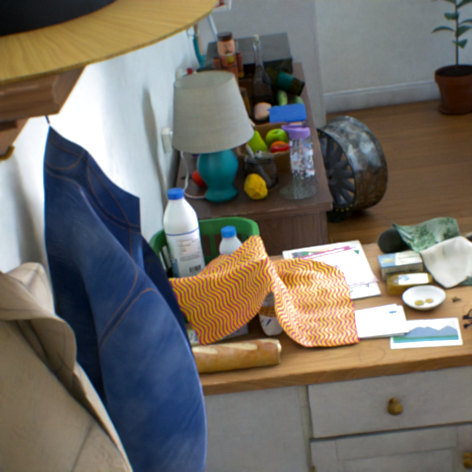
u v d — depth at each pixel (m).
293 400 1.948
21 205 1.270
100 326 1.302
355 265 2.252
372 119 5.770
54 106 0.559
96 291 1.286
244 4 4.419
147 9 0.672
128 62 2.336
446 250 2.197
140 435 1.362
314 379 1.894
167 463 1.392
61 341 0.960
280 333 2.032
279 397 1.943
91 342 1.389
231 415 1.962
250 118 3.354
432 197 4.620
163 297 1.332
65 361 0.972
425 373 1.902
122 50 0.595
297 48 4.524
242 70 3.435
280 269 2.226
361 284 2.164
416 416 1.953
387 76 5.905
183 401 1.385
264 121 3.304
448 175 4.841
